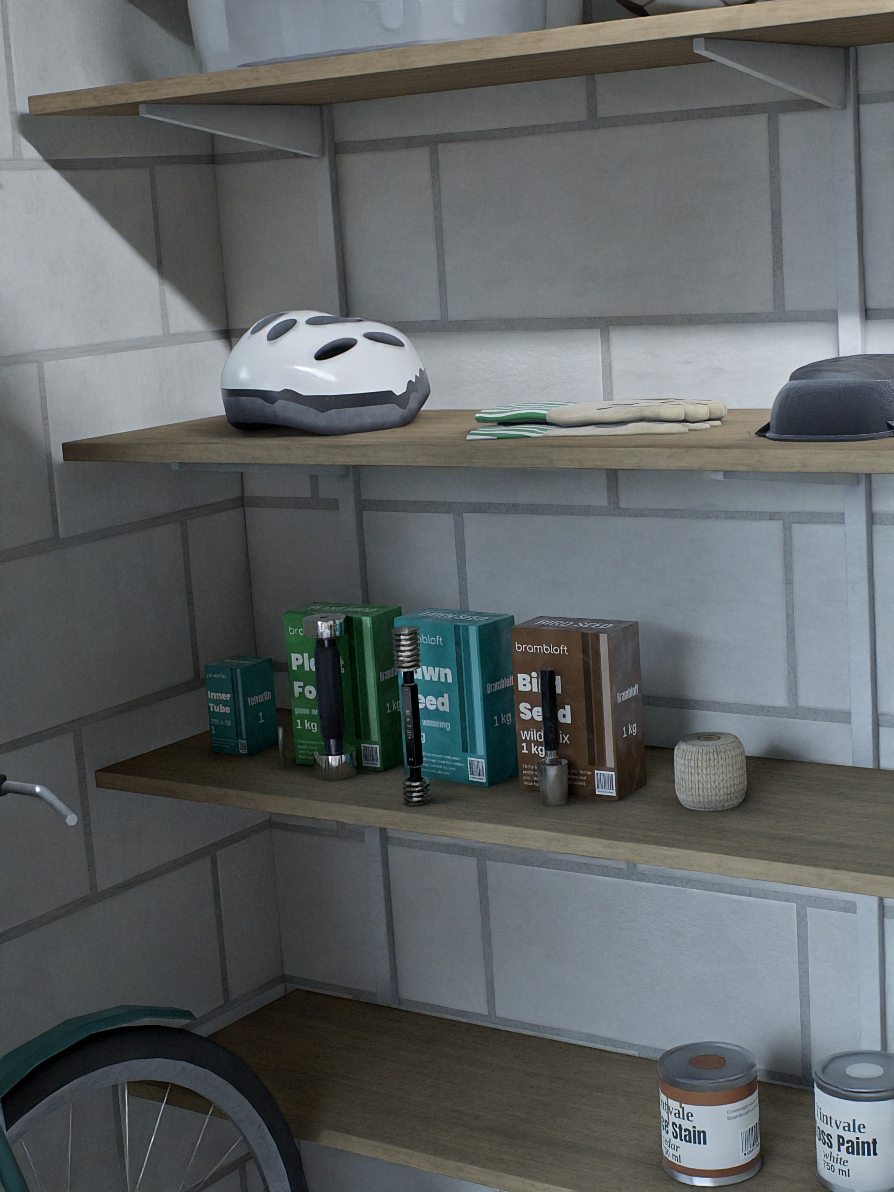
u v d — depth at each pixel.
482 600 2.571
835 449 1.871
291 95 2.330
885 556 2.251
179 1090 2.531
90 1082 2.082
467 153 2.462
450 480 2.566
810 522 2.297
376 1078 2.528
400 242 2.542
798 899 2.396
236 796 2.376
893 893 1.920
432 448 2.126
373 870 2.733
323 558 2.706
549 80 2.378
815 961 2.397
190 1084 2.214
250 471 2.477
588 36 1.934
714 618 2.388
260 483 2.744
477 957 2.683
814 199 2.220
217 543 2.732
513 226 2.444
